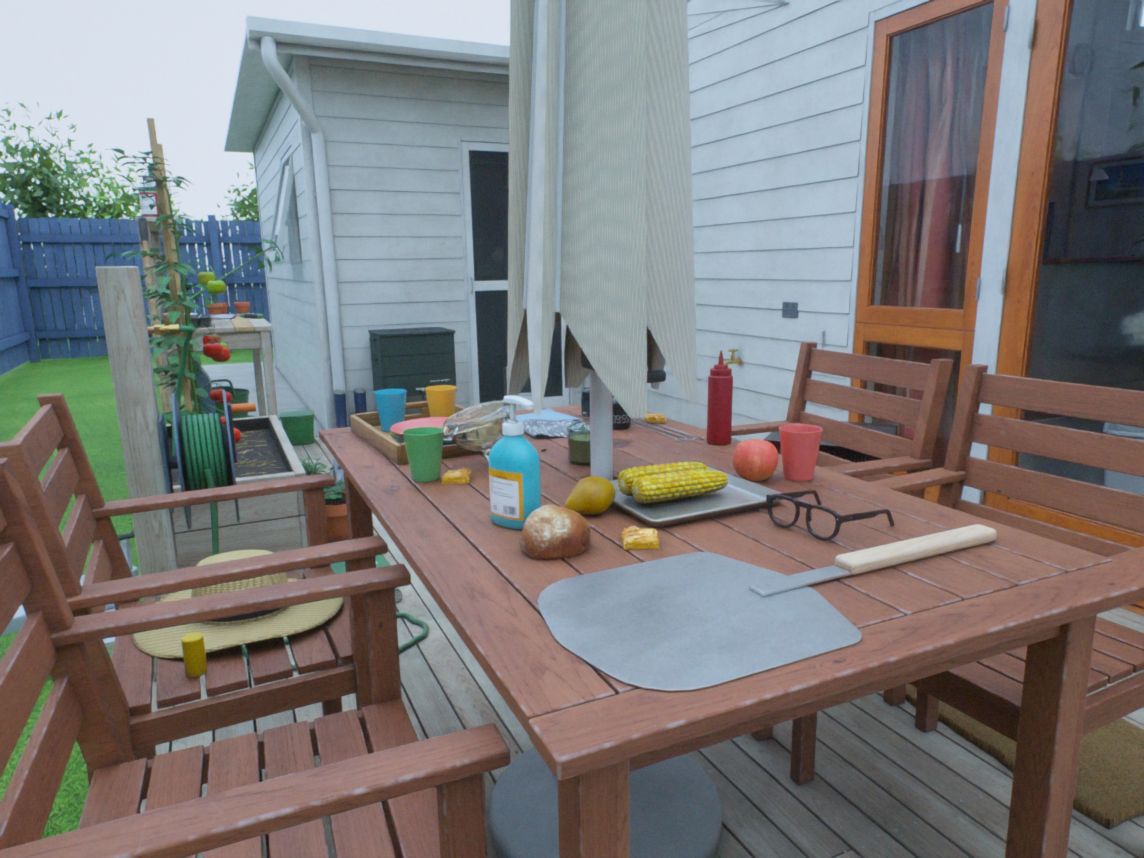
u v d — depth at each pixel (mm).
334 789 734
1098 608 935
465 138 5451
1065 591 952
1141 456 1482
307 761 1127
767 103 3917
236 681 1350
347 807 730
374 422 1960
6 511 1020
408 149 5302
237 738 1186
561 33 1229
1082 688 1052
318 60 4968
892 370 2026
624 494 1339
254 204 11780
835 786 1727
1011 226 2828
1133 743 1854
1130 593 958
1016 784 1112
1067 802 1088
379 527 3485
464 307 5672
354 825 997
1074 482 1583
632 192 1230
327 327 5280
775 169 3910
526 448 1182
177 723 1296
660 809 1559
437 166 5401
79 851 665
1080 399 1580
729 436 1735
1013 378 1702
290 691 1373
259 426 3665
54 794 931
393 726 1207
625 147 1222
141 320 2027
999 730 1283
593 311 1281
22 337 9576
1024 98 2734
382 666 1264
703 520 1230
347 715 1239
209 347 2765
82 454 1590
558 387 6223
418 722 1993
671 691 741
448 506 1323
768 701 732
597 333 1284
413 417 2007
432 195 5427
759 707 729
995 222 2874
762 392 4177
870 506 1288
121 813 1030
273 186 7192
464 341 5716
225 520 2580
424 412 2019
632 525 1211
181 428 2096
